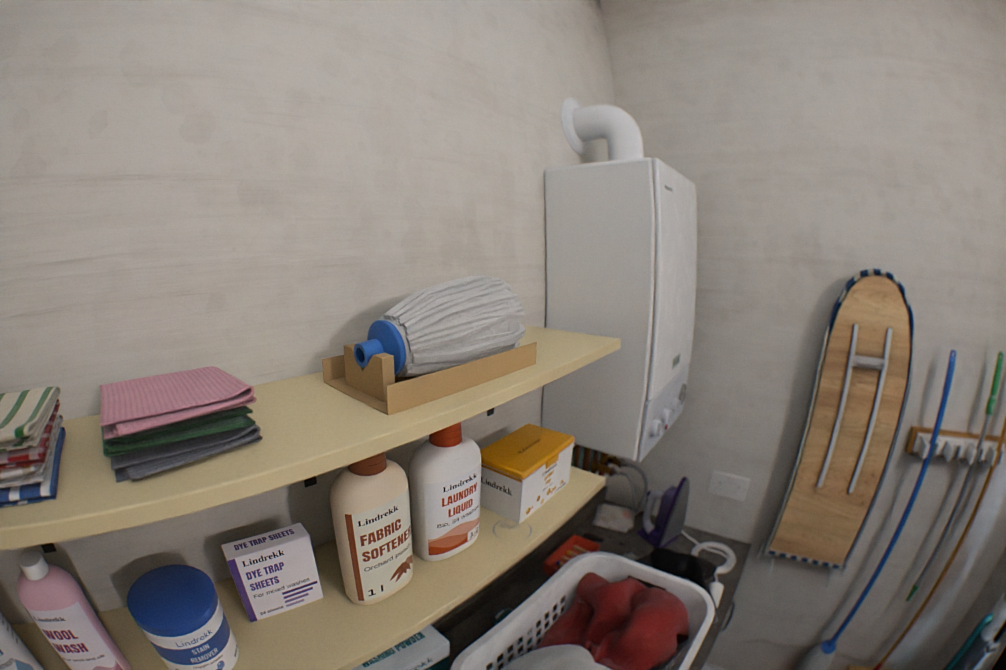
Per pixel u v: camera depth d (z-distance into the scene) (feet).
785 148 2.790
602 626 2.230
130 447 0.920
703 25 3.100
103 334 1.337
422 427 1.421
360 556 1.573
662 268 2.584
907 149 1.700
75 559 1.180
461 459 1.953
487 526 2.264
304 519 2.024
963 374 1.339
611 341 2.476
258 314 1.804
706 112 3.363
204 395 1.165
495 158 2.784
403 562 1.735
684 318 3.156
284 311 1.890
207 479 0.973
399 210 2.283
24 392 0.946
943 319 1.581
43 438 0.779
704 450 3.769
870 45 1.686
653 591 2.273
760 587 3.020
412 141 2.294
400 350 1.656
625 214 2.692
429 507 1.898
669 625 1.892
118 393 1.121
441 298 1.830
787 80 2.580
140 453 0.992
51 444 0.880
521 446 2.544
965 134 1.020
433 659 2.011
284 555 1.537
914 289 1.865
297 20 1.723
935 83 1.168
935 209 1.555
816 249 2.710
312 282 1.976
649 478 4.308
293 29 1.720
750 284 3.306
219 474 1.007
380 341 1.696
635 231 2.651
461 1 2.443
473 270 2.723
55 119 1.077
